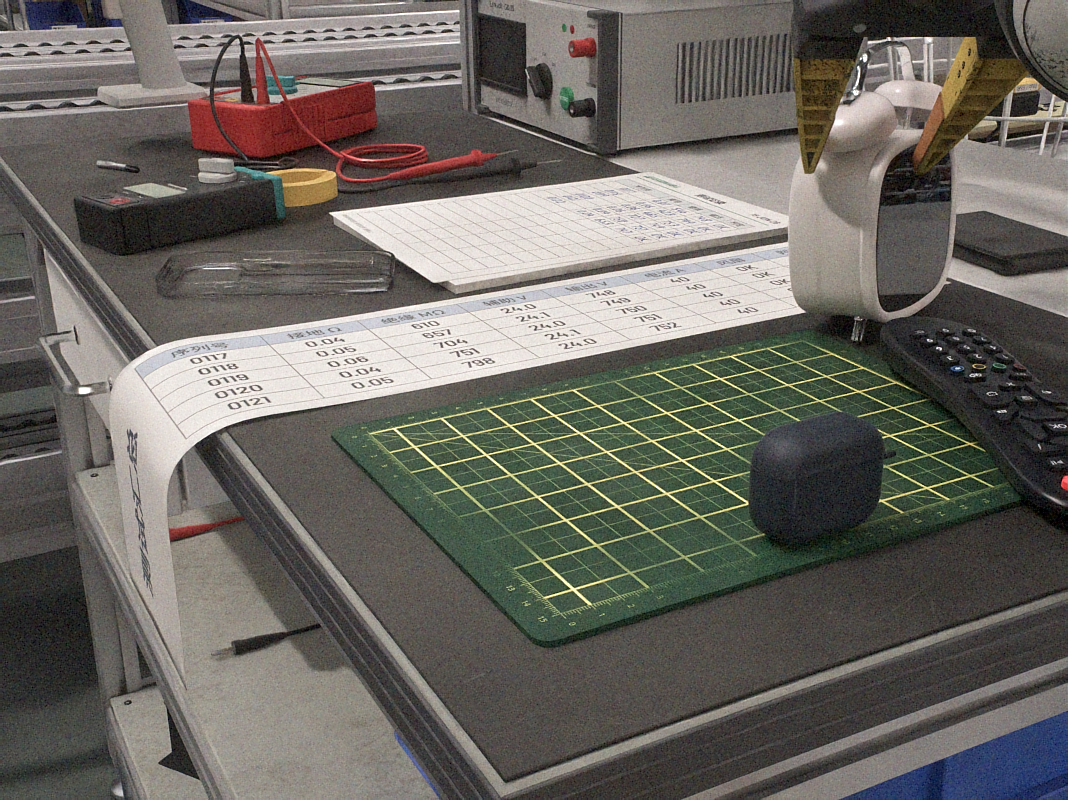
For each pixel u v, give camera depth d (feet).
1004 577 1.674
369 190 3.651
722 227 3.197
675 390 2.246
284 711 3.246
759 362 2.368
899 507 1.833
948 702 1.654
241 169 3.407
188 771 4.461
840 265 2.404
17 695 5.722
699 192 3.538
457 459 1.992
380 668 1.555
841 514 1.727
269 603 3.715
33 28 21.981
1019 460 1.841
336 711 3.241
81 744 5.397
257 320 2.640
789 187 3.672
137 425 2.312
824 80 2.140
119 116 5.208
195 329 2.591
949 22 1.959
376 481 1.930
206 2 10.400
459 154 4.139
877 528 1.776
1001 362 2.140
